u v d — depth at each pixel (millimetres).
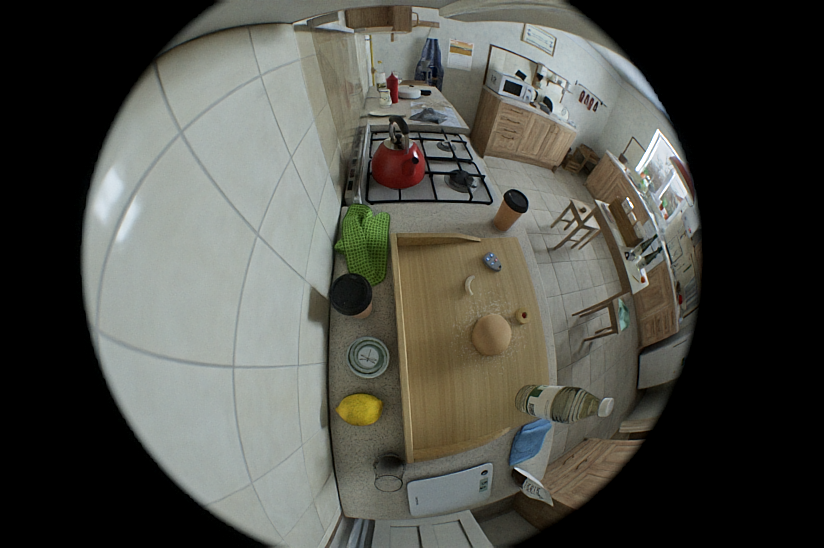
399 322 387
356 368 387
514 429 298
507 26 702
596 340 1077
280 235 253
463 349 396
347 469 270
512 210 461
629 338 952
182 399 53
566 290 1349
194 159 86
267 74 139
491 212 594
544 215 1746
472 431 302
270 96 167
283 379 215
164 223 67
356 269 501
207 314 111
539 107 1462
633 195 1028
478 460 267
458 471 257
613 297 759
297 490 116
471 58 1299
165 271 70
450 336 412
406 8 432
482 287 462
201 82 53
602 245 1571
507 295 449
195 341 90
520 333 402
